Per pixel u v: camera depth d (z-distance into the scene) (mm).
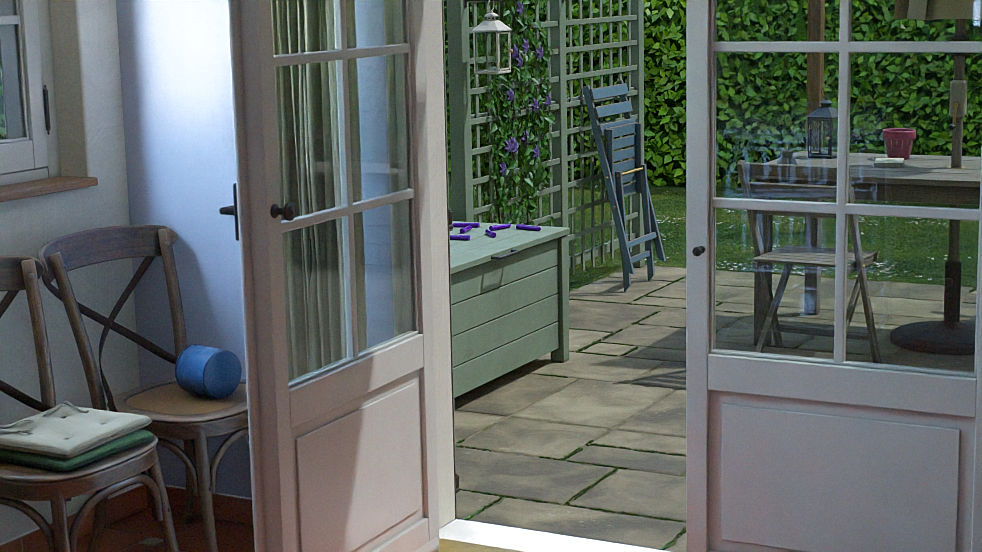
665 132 12191
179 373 4373
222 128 4561
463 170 6987
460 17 6868
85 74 4568
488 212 7362
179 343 4622
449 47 6916
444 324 4642
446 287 4638
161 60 4619
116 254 4573
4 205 4326
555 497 4954
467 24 6918
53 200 4488
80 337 4285
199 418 4180
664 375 6432
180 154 4645
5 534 4410
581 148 8058
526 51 7456
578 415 5872
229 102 4534
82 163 4611
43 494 3708
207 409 4269
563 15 7741
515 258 6265
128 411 4260
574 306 7811
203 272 4679
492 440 5579
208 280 4676
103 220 4674
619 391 6196
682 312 7620
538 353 6500
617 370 6529
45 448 3751
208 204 4629
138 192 4740
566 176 7889
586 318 7533
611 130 7992
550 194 7780
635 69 8573
